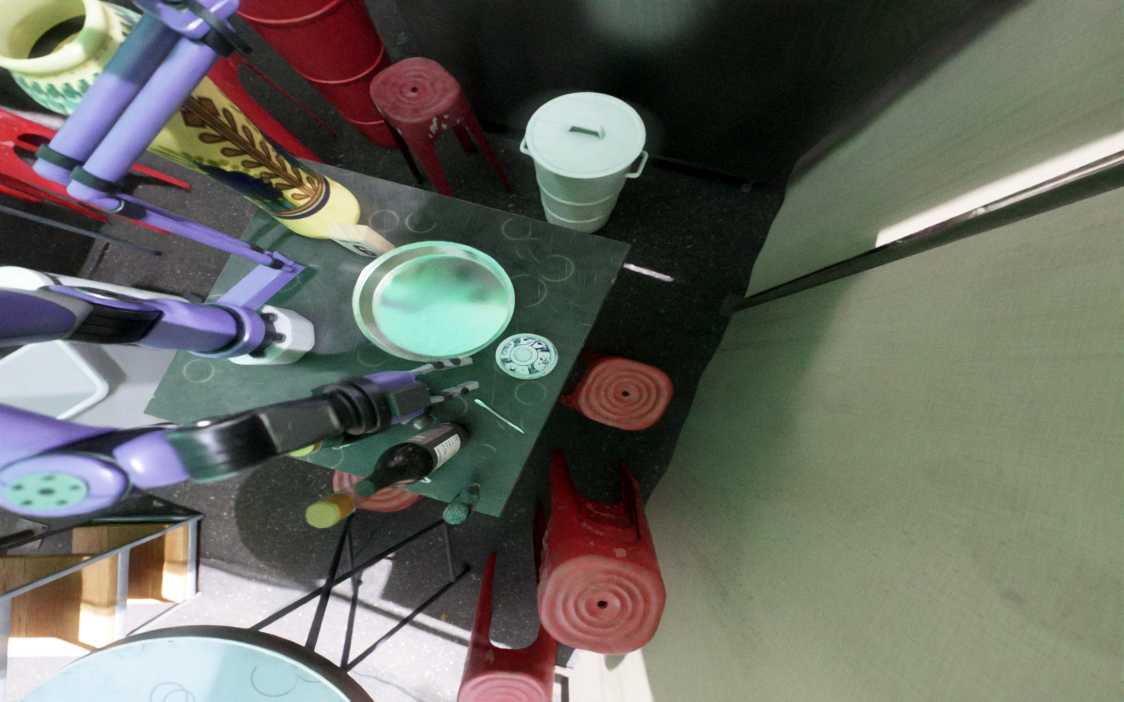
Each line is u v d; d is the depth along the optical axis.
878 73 0.749
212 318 0.391
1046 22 0.551
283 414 0.195
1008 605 0.326
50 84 0.251
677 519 0.948
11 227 1.322
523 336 0.469
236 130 0.338
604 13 0.764
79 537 1.172
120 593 0.998
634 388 0.803
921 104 0.757
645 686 0.781
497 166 1.153
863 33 0.682
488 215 0.534
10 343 0.236
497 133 1.321
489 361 0.518
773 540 0.613
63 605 0.971
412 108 0.857
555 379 0.515
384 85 0.864
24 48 0.269
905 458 0.466
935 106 0.709
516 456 0.507
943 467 0.420
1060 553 0.312
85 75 0.250
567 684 1.147
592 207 1.052
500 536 1.217
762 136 0.992
